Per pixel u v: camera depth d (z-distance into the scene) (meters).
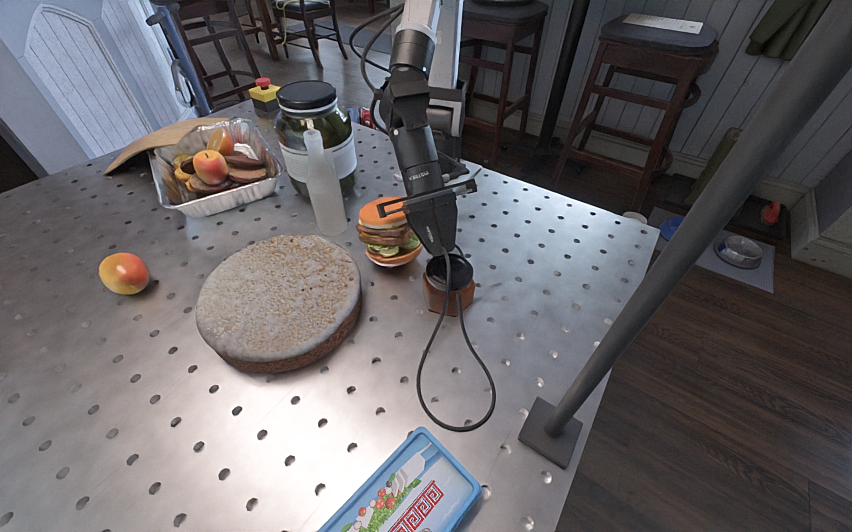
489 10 1.763
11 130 1.202
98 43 1.481
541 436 0.423
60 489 0.392
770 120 0.153
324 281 0.537
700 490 1.019
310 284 0.533
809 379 1.258
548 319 0.555
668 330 1.396
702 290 1.541
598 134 2.287
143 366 0.495
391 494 0.359
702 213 0.189
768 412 1.176
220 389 0.473
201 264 0.632
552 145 2.314
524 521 0.385
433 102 0.708
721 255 1.669
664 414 1.169
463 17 1.853
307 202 0.762
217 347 0.463
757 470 1.056
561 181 2.124
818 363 1.302
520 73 2.359
